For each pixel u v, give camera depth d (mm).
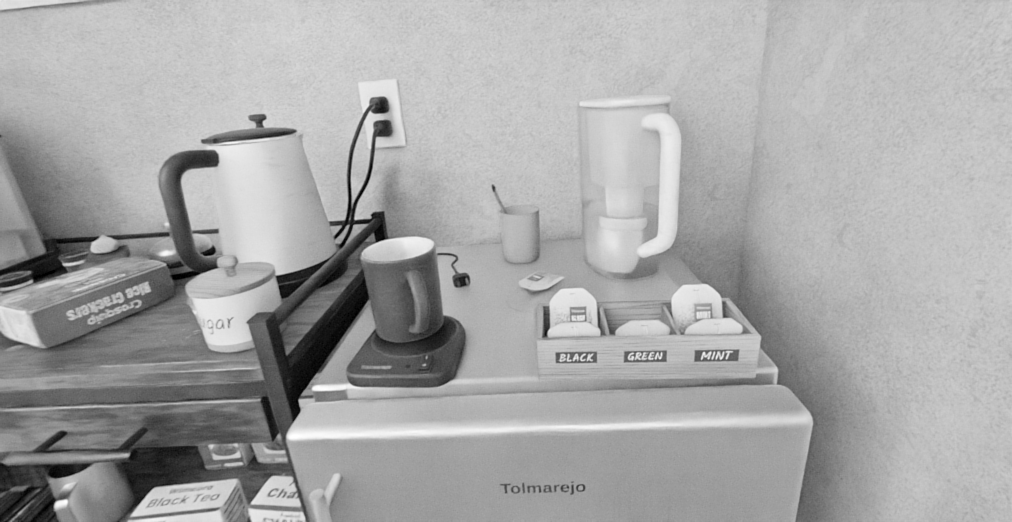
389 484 431
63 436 514
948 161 443
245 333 509
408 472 425
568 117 817
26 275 718
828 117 615
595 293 630
